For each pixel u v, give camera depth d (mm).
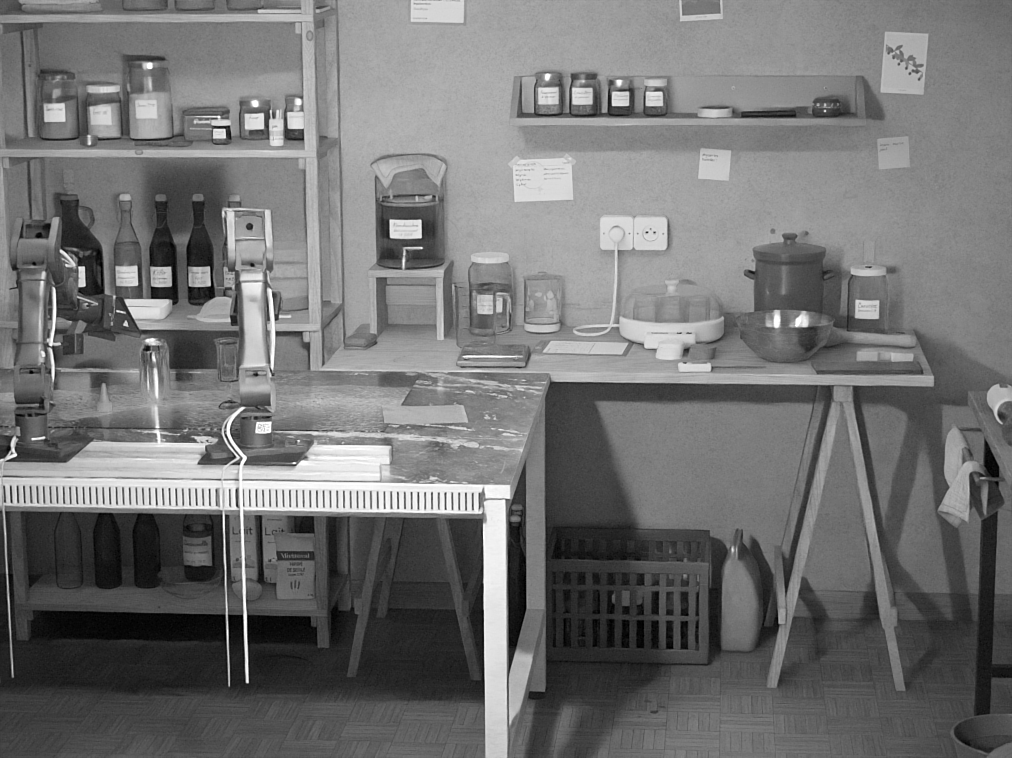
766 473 5767
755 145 5599
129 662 5513
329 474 4164
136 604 5642
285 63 5672
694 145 5614
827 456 5172
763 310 5493
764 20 5534
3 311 5513
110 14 5344
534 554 5158
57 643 5661
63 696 5277
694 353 5279
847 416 5148
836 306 5661
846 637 5658
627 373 5137
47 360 4287
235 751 4922
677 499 5804
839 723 5062
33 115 5717
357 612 5350
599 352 5358
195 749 4936
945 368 5666
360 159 5704
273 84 5686
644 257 5684
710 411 5748
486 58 5620
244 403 4221
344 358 5328
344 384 5002
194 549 5802
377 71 5654
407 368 5205
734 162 5613
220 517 5936
